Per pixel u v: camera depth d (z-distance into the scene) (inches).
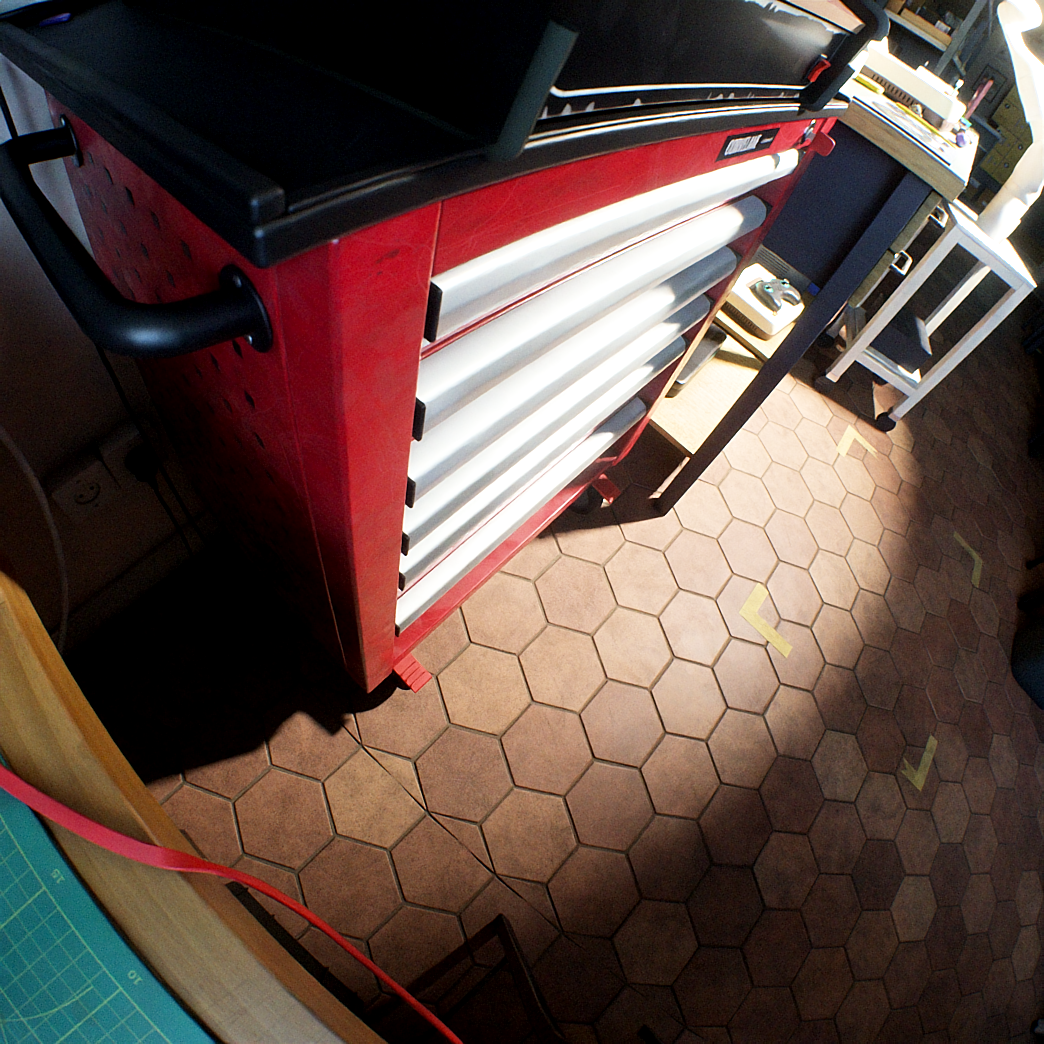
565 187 9.57
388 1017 26.99
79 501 24.70
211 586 37.63
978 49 71.55
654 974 31.11
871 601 50.37
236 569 38.73
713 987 31.11
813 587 49.41
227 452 18.43
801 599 48.41
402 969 28.71
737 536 50.12
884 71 26.03
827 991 31.67
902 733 44.02
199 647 35.46
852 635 47.84
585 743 38.30
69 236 8.40
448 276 9.62
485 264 10.09
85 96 6.24
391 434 11.56
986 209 41.39
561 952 31.01
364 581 16.84
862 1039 29.71
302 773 33.32
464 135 6.95
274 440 13.29
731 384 50.14
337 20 6.53
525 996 19.81
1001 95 134.50
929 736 44.36
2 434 11.70
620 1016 29.35
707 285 23.91
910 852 38.40
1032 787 44.06
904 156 19.37
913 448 64.99
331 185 5.65
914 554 55.33
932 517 59.40
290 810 32.02
